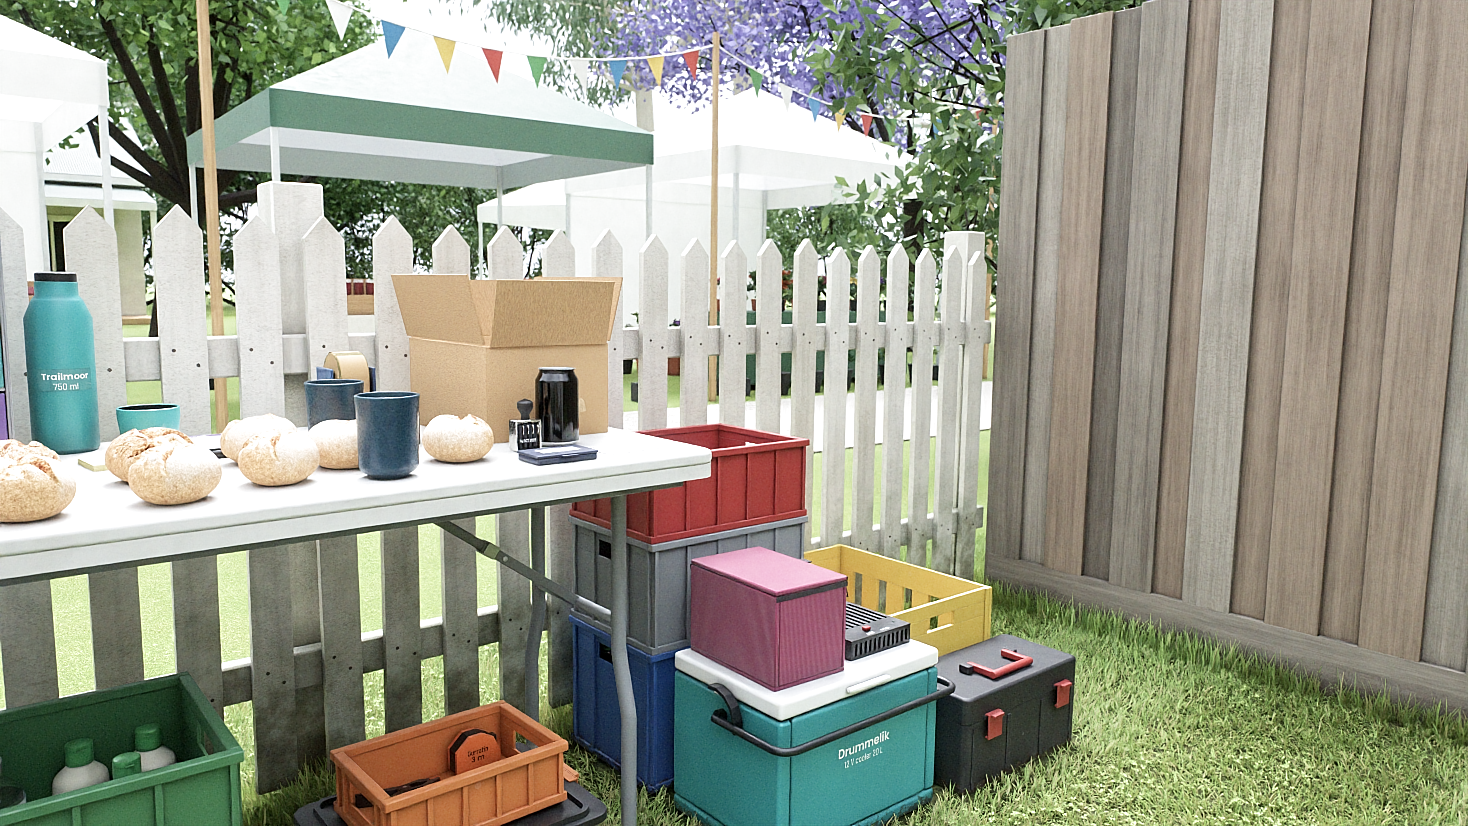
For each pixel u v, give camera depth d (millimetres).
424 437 1359
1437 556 2209
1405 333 2217
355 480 1237
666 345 2255
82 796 1034
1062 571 2926
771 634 1625
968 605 2212
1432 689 2221
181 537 1043
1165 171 2612
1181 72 2563
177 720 1349
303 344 1770
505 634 2065
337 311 1784
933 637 2142
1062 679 2080
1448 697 2198
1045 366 2940
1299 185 2365
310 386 1372
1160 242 2634
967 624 2217
